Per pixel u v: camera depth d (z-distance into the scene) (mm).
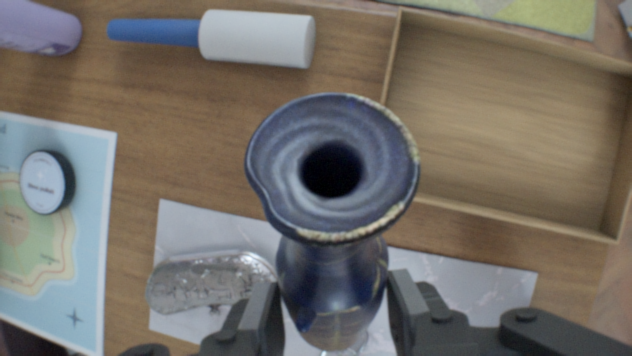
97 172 490
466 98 418
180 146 473
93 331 509
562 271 417
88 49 484
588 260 411
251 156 82
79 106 491
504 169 416
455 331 94
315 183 96
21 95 506
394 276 136
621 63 351
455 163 424
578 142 402
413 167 80
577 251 413
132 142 482
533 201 414
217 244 470
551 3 1190
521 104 409
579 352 76
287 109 87
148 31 432
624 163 377
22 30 393
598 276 410
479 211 382
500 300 426
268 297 129
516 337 89
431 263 435
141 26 434
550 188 410
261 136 84
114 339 507
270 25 401
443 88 421
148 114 476
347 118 88
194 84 465
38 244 514
